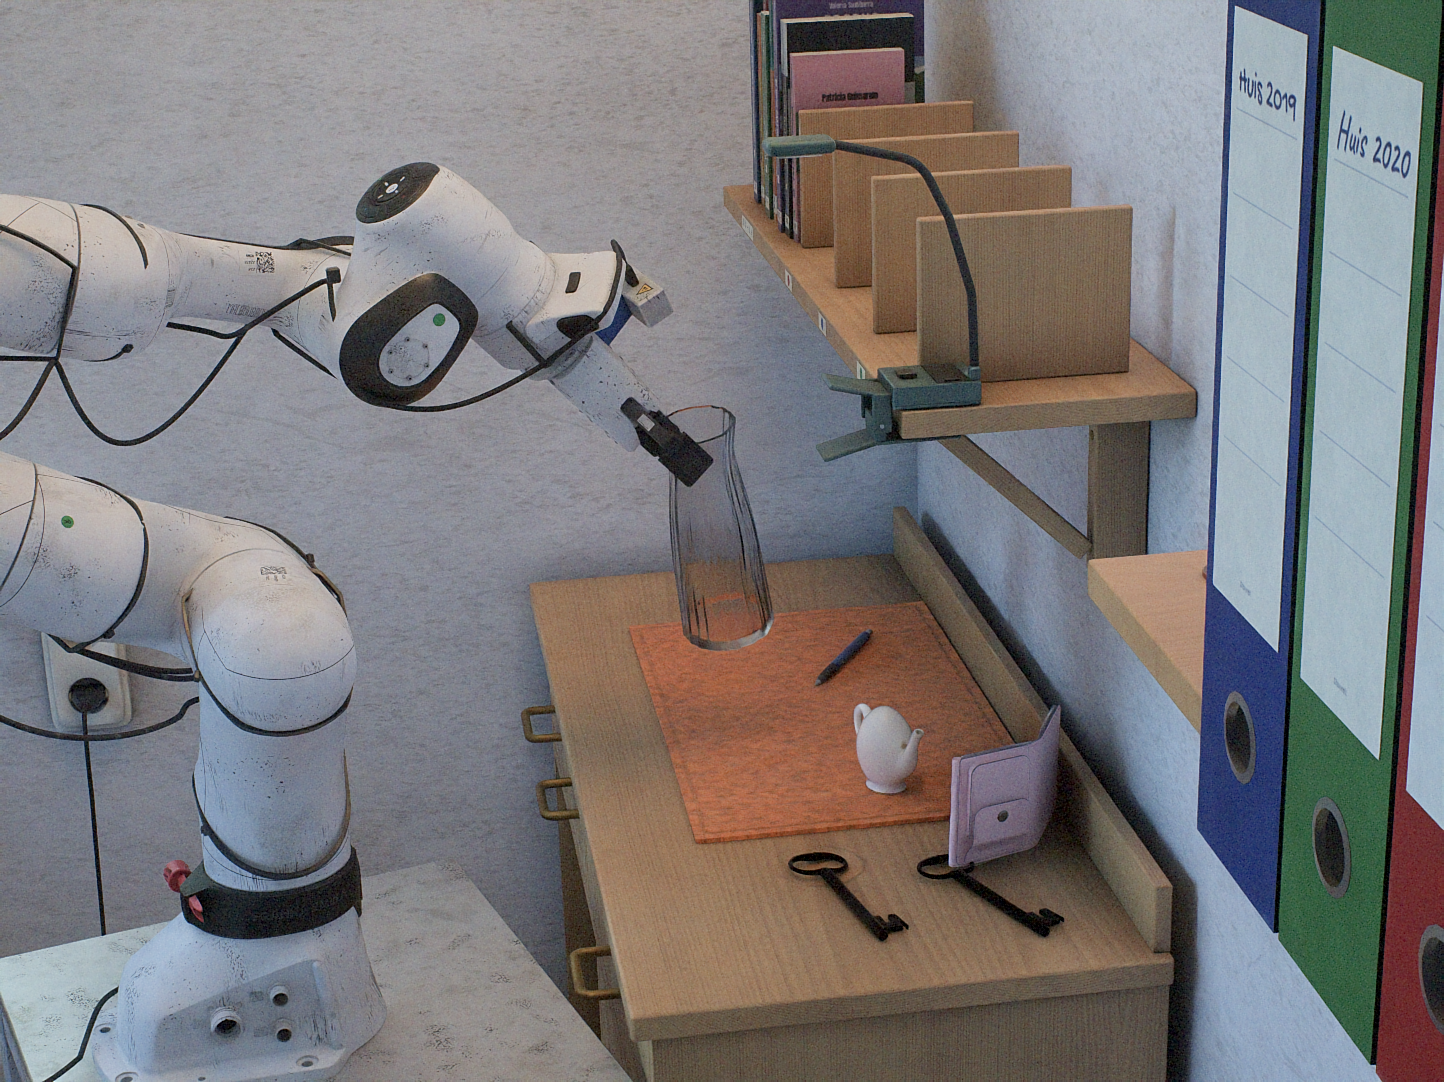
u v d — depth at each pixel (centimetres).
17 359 173.7
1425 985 67.7
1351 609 70.8
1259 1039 170.3
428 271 186.6
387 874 216.1
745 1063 179.6
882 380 172.2
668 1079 179.1
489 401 255.0
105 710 257.1
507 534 259.9
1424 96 63.2
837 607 250.2
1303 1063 162.1
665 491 261.0
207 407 250.7
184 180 243.0
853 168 200.0
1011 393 173.0
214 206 244.3
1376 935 71.0
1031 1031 182.5
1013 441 223.7
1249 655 79.7
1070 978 180.3
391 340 185.7
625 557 262.7
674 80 247.2
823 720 222.7
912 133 215.2
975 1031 181.7
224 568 178.1
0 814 261.4
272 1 238.8
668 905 191.4
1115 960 181.2
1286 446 74.8
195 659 175.6
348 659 173.5
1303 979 160.9
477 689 265.0
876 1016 180.0
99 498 172.7
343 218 246.6
